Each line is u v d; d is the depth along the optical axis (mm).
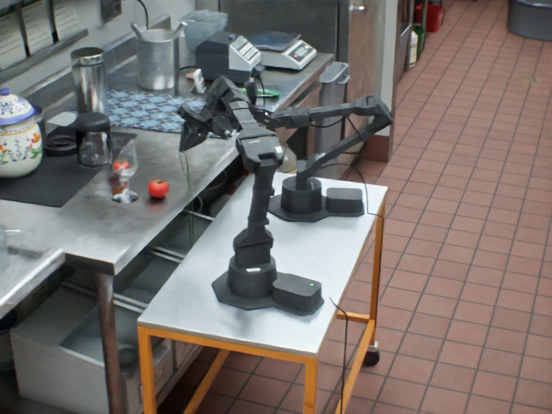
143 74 3329
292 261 2590
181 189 2582
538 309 3674
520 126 5516
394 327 3559
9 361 2813
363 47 4298
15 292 2050
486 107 5805
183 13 4130
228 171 4202
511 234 4259
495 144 5250
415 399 3154
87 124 2636
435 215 4428
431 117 5622
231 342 2260
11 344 2798
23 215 2425
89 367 2539
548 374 3277
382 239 3099
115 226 2377
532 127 5506
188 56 3705
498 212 4464
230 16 4188
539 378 3256
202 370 3296
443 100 5905
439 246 4149
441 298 3751
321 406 3118
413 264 4001
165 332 2304
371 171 4883
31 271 2124
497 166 4967
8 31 2873
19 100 2582
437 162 5003
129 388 2544
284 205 2855
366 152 5009
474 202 4561
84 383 2581
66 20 3175
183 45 3845
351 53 4104
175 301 2393
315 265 2571
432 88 6115
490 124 5536
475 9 8111
